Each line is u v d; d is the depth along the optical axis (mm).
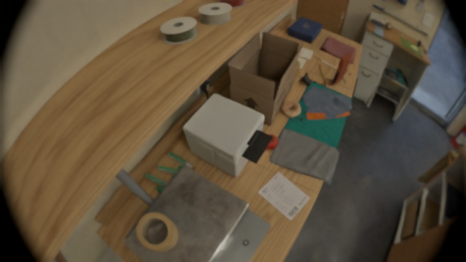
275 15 505
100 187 237
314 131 852
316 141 820
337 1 1278
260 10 494
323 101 949
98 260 633
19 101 258
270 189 713
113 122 285
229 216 561
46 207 196
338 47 1239
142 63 368
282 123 881
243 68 863
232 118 696
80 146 260
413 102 2090
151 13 492
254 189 715
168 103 306
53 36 283
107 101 312
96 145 261
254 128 673
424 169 1579
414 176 1552
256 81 722
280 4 525
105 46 419
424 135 1836
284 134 842
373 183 1569
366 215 1405
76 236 507
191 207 576
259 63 1012
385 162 1682
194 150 763
